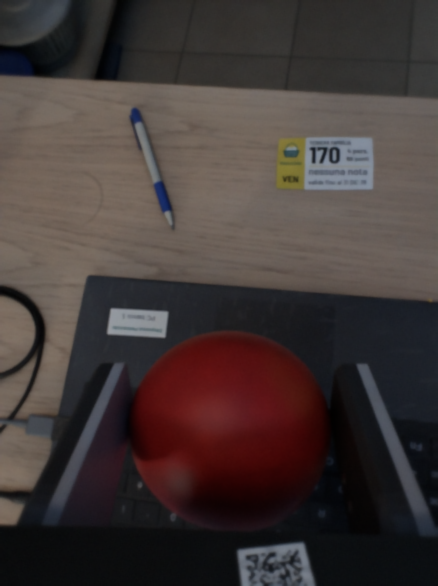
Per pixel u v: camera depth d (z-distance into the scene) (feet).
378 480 0.307
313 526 1.085
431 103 1.405
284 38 4.617
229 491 0.380
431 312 1.189
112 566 0.225
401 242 1.294
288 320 1.231
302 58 4.521
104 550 0.232
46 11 3.755
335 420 0.427
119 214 1.437
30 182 1.515
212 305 1.271
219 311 1.263
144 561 0.227
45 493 0.305
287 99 1.476
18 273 1.425
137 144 1.502
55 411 1.287
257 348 0.416
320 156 1.401
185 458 0.382
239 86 4.524
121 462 0.429
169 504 0.415
